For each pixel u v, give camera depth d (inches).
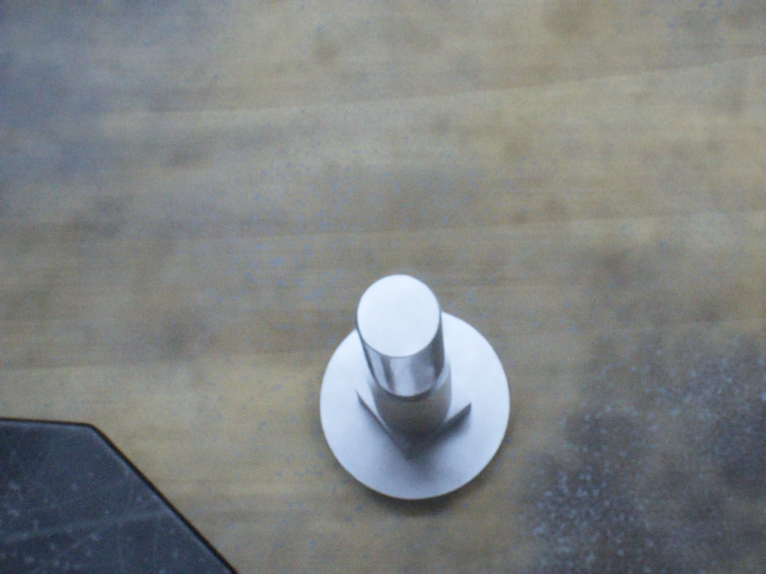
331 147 10.46
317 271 10.31
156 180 10.45
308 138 10.48
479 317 10.23
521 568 9.94
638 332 10.20
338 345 10.22
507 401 9.93
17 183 10.44
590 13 10.60
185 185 10.44
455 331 10.01
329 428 9.92
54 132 10.50
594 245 10.31
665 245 10.30
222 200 10.41
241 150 10.47
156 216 10.40
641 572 9.92
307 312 10.26
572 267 10.28
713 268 10.26
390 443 9.89
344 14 10.63
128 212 10.41
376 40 10.59
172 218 10.40
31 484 9.90
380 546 9.98
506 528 9.98
